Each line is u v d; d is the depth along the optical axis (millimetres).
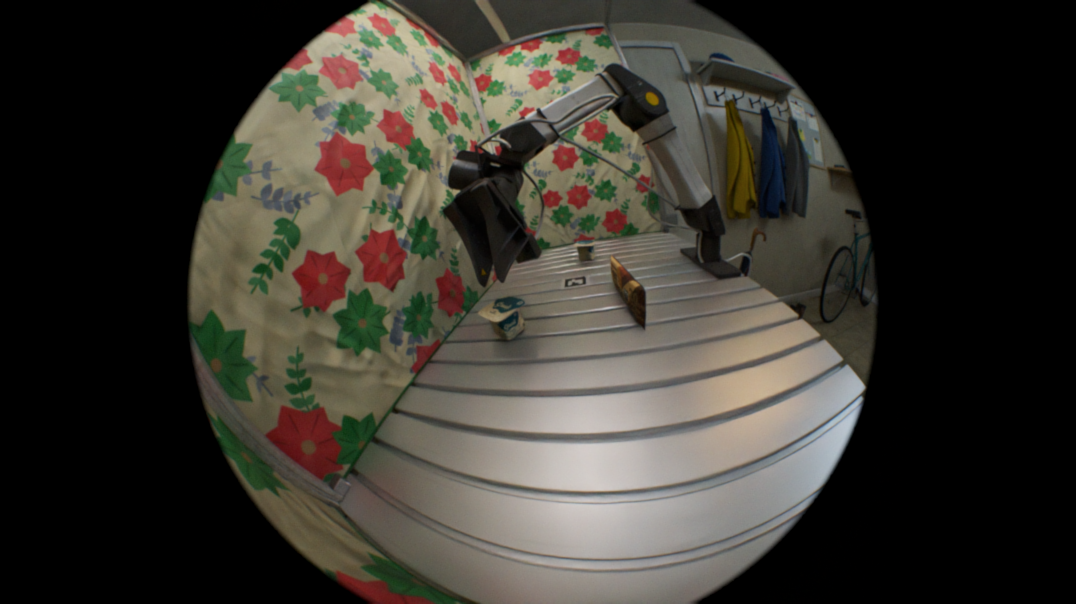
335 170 165
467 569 62
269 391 83
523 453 157
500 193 232
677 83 603
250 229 72
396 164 273
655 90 195
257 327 84
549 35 371
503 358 291
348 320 197
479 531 93
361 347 210
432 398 244
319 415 131
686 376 176
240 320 66
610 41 347
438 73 339
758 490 50
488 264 282
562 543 79
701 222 320
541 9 364
